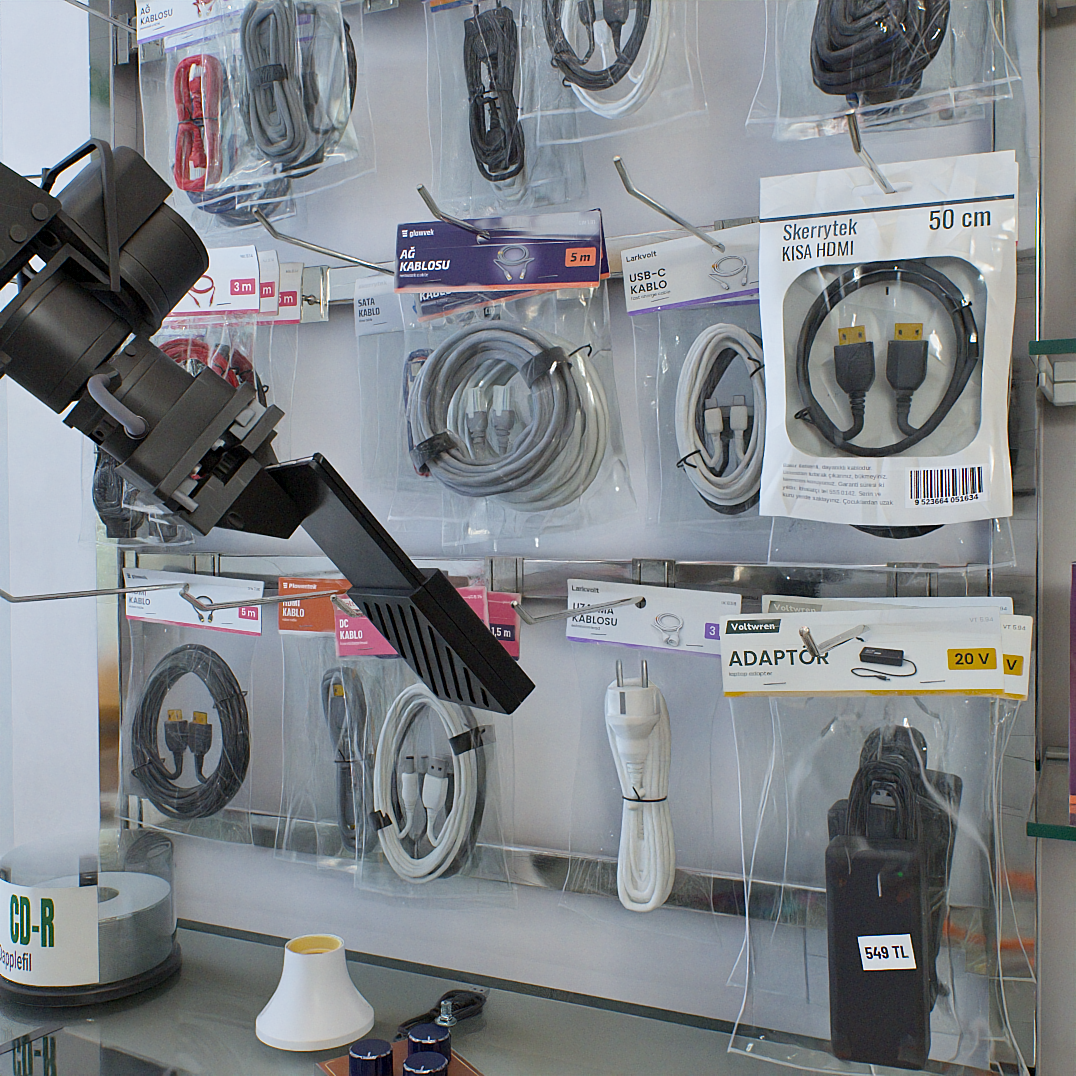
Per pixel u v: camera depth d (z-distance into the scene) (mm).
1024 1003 745
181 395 587
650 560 853
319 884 1014
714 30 847
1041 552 745
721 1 845
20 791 1168
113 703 1072
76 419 581
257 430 576
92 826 1127
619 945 896
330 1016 790
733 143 843
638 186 875
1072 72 748
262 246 1025
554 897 918
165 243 594
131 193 582
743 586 825
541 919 924
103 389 540
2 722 1205
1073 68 748
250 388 573
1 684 1204
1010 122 736
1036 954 742
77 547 1127
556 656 913
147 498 600
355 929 999
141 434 555
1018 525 740
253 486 596
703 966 867
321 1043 779
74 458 1126
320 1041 779
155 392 580
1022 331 736
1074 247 750
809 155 820
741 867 853
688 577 842
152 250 589
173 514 604
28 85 1141
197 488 597
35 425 1147
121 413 534
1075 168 749
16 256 611
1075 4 722
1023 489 738
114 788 1073
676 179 862
